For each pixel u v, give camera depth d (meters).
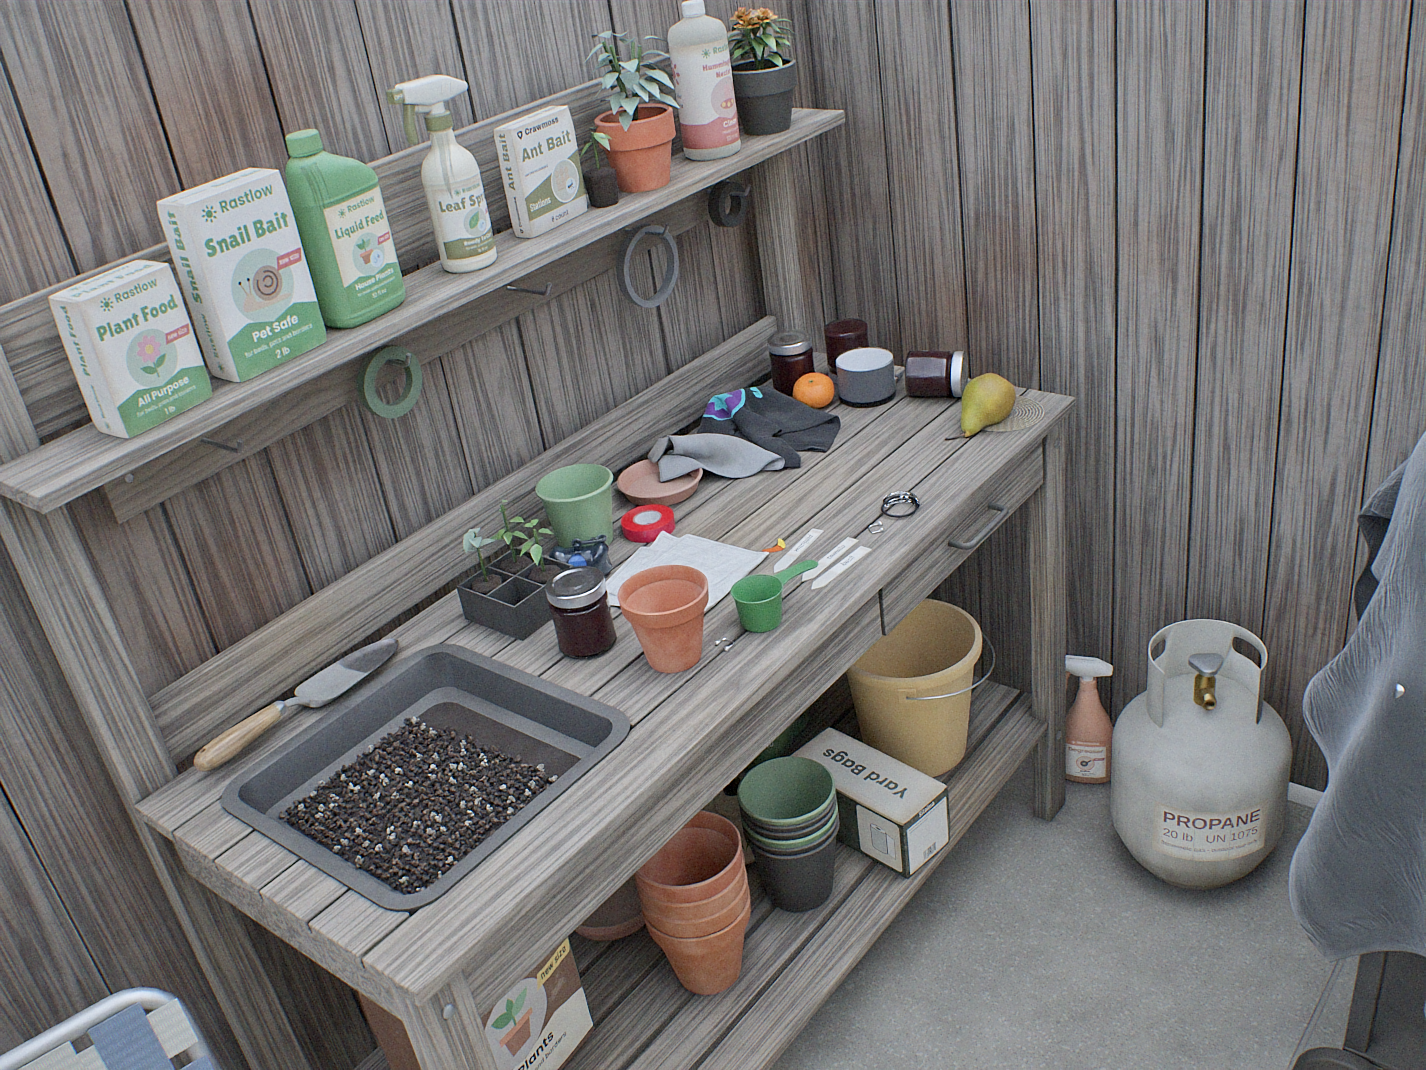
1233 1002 2.121
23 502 1.284
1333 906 1.690
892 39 2.269
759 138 2.065
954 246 2.390
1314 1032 2.048
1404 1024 1.874
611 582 1.832
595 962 2.080
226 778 1.562
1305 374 2.096
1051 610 2.304
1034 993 2.195
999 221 2.311
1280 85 1.911
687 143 1.986
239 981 1.721
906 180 2.386
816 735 2.478
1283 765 2.198
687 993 1.989
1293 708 2.399
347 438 1.774
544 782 1.557
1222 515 2.307
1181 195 2.087
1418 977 1.940
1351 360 2.039
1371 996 1.788
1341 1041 2.026
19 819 1.521
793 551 1.841
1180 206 2.096
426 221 1.721
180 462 1.520
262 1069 1.782
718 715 1.551
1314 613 2.284
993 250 2.346
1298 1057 1.901
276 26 1.559
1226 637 2.278
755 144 2.035
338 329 1.548
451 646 1.741
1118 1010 2.141
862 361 2.265
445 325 1.788
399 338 1.732
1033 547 2.256
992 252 2.349
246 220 1.398
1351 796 1.587
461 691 1.729
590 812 1.432
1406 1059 1.824
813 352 2.438
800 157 2.429
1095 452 2.410
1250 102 1.949
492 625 1.767
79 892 1.596
